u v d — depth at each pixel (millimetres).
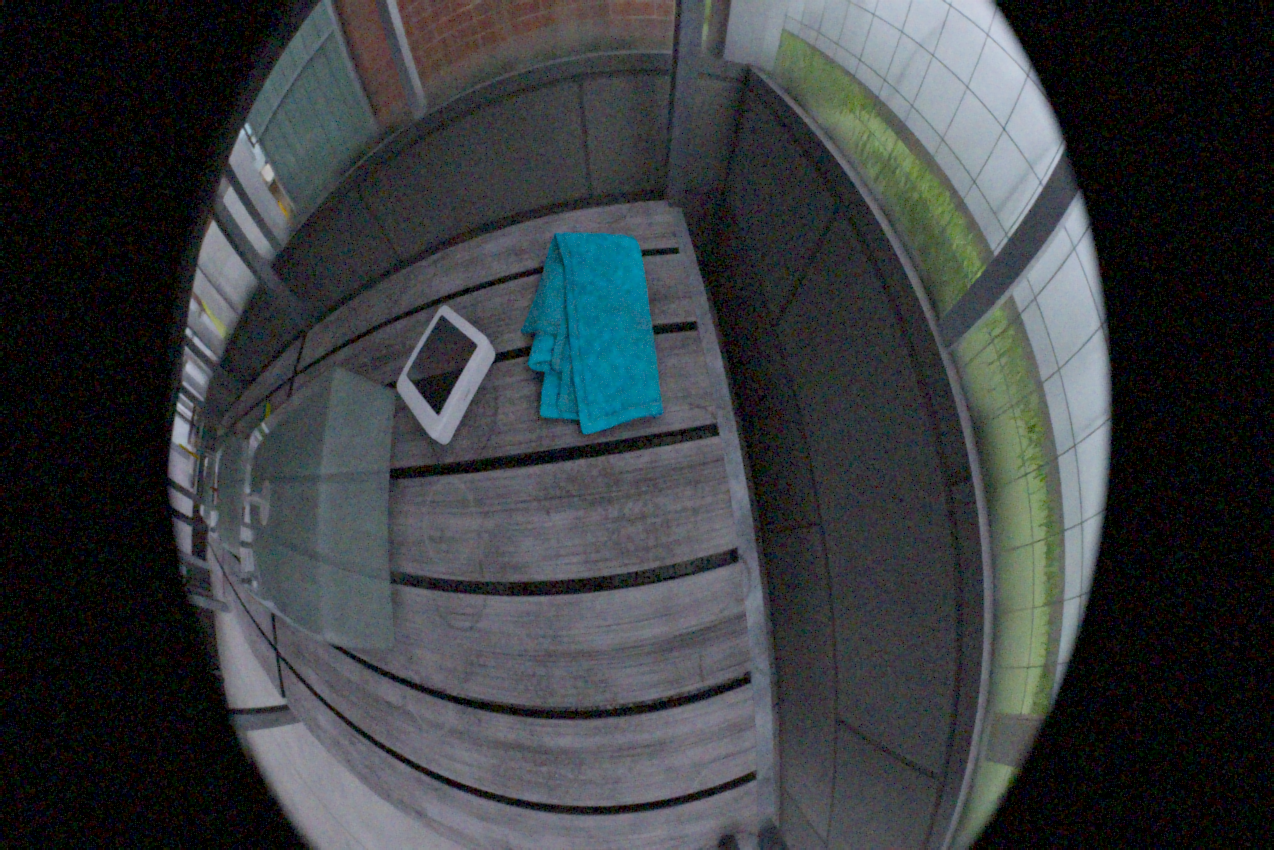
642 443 576
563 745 203
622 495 290
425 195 387
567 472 296
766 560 495
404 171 327
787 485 414
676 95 300
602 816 172
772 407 451
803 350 345
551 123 369
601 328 308
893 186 1108
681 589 260
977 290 91
